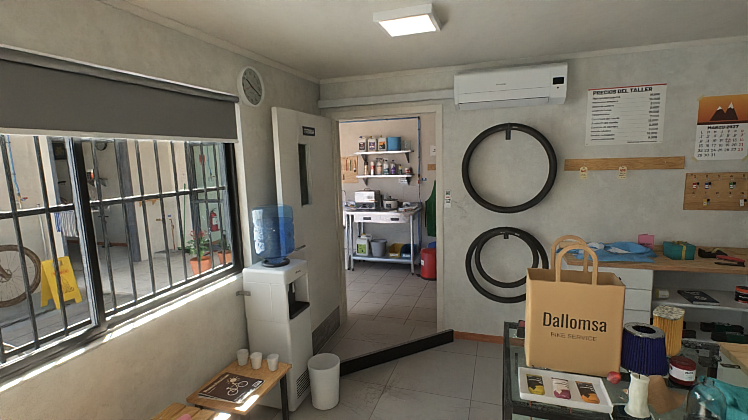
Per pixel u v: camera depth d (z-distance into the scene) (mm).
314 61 2853
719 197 2700
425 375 2915
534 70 2786
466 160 3044
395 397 2660
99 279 1698
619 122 2836
